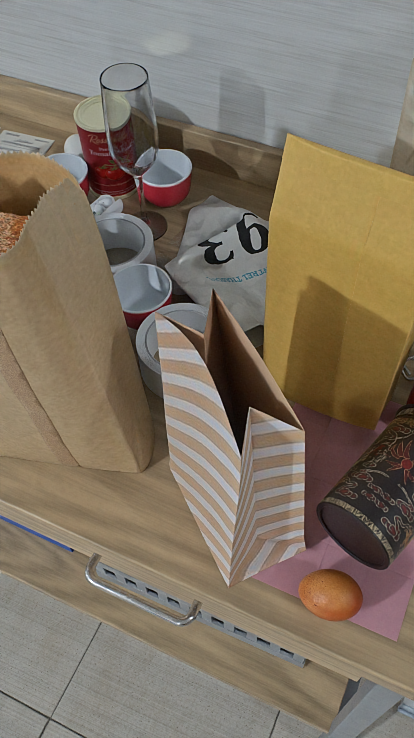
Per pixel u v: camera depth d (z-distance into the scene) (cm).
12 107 103.0
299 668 117.0
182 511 67.3
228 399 65.2
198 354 48.8
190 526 66.4
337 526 58.4
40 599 147.3
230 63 82.9
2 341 49.9
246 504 53.8
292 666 117.2
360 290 57.1
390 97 77.4
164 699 135.4
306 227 55.4
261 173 92.0
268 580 63.2
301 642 60.7
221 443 49.5
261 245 83.9
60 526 66.8
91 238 51.4
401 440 58.2
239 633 117.7
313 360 67.1
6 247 47.6
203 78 86.2
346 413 71.1
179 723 132.9
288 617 61.3
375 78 76.4
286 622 61.1
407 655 59.2
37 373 53.7
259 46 79.5
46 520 67.2
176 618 69.1
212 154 93.1
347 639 60.1
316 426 72.2
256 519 59.2
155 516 67.1
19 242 44.2
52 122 101.7
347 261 55.5
